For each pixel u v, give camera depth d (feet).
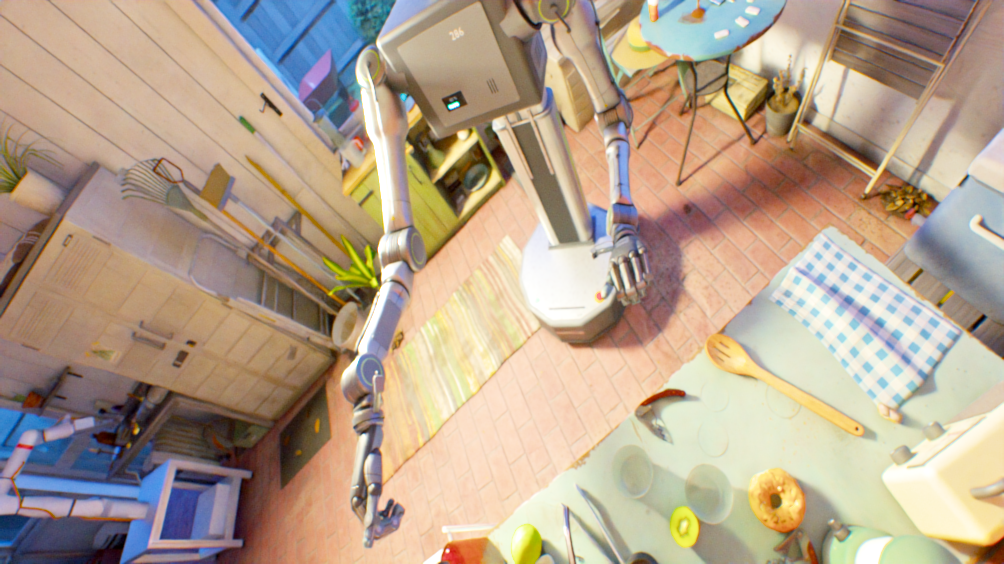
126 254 4.781
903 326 1.699
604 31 6.434
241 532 7.691
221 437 8.443
